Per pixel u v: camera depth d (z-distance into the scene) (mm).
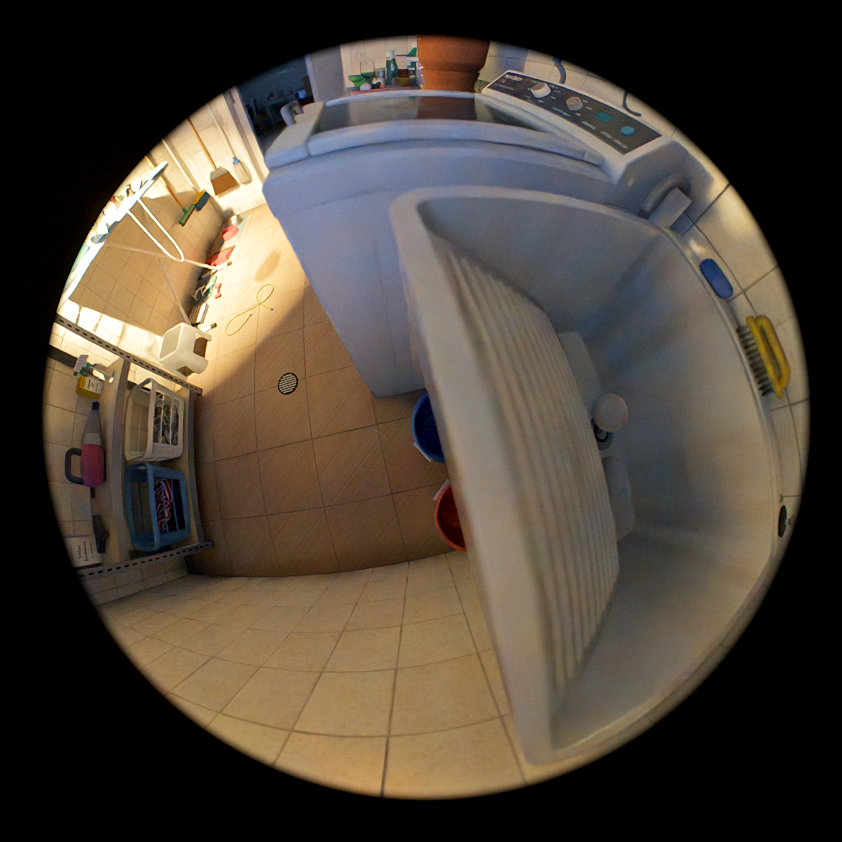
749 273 131
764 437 139
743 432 171
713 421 222
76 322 336
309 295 1173
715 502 216
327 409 1029
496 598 109
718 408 211
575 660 147
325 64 780
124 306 612
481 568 129
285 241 1296
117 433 471
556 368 292
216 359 1077
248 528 888
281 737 120
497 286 252
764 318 119
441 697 217
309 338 1108
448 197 184
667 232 215
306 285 1191
